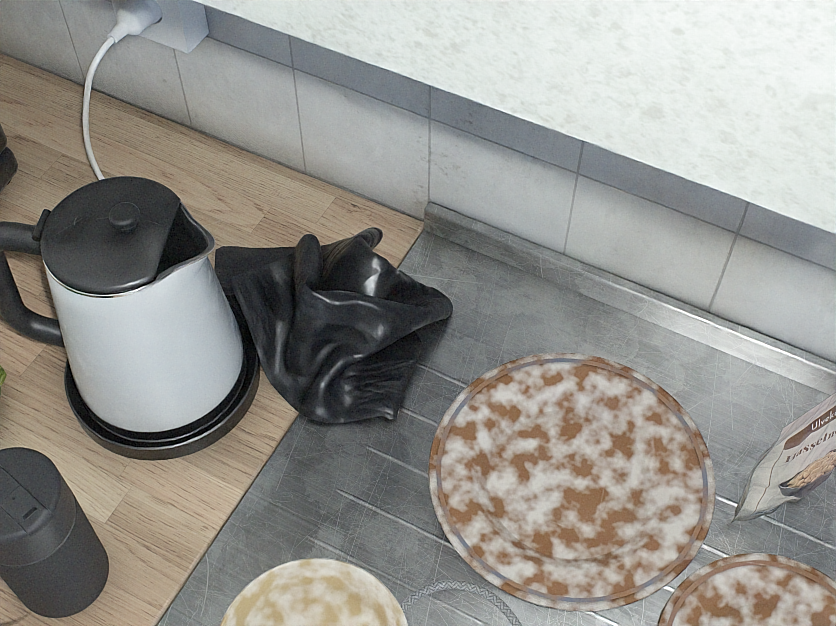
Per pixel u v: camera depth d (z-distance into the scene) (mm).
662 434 983
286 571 870
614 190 983
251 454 995
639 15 398
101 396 943
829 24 363
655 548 920
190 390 947
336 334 1013
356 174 1152
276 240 1139
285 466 988
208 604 913
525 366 1020
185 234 950
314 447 999
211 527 953
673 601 895
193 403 960
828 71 377
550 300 1093
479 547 920
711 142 427
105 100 1261
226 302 971
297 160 1185
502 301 1093
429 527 953
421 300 1077
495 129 998
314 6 478
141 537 948
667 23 395
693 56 400
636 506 958
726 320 1036
